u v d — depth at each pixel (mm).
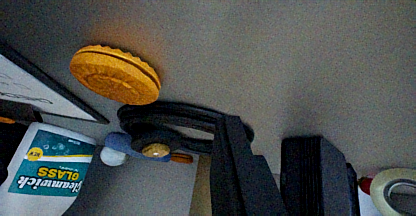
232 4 61
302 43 70
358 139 146
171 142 204
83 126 278
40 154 283
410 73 75
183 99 133
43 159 285
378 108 102
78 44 94
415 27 57
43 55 110
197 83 110
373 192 203
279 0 57
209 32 73
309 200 139
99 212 389
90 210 392
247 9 61
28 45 103
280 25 65
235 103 125
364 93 92
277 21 64
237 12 63
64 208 313
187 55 88
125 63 88
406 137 129
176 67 98
